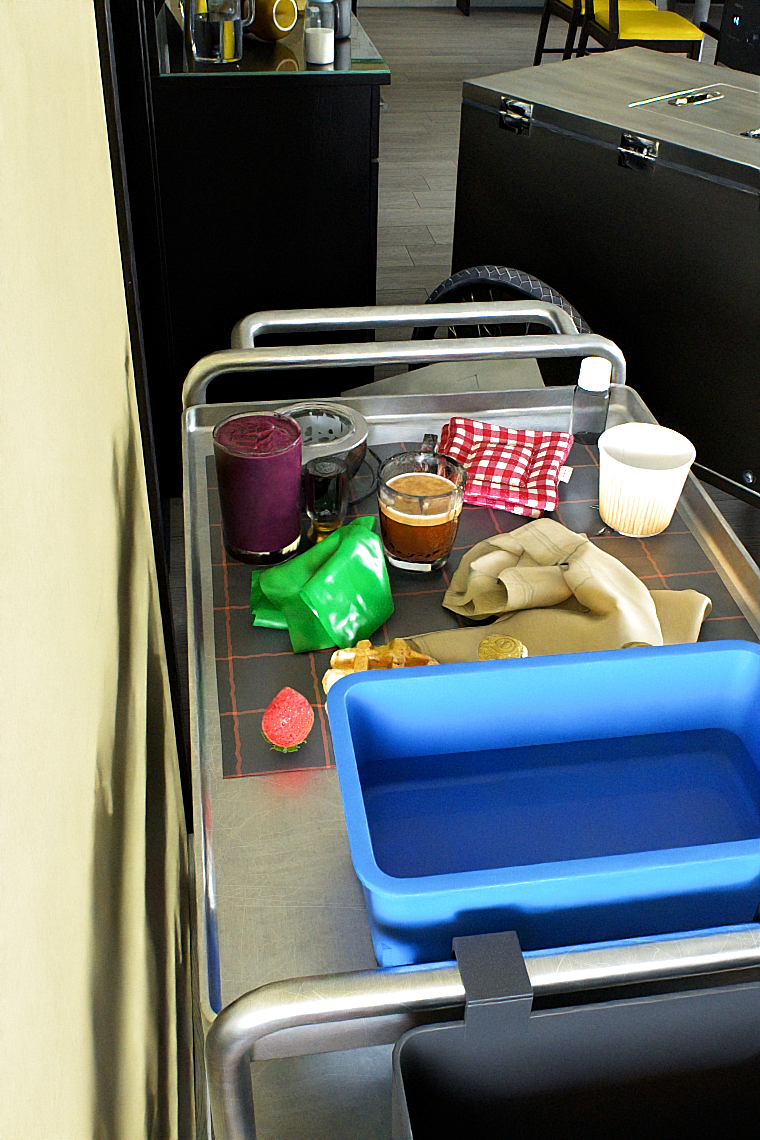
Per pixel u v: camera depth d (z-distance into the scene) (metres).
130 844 0.899
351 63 2.427
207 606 1.002
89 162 0.961
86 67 0.990
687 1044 0.662
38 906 0.483
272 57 2.454
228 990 0.701
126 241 1.255
